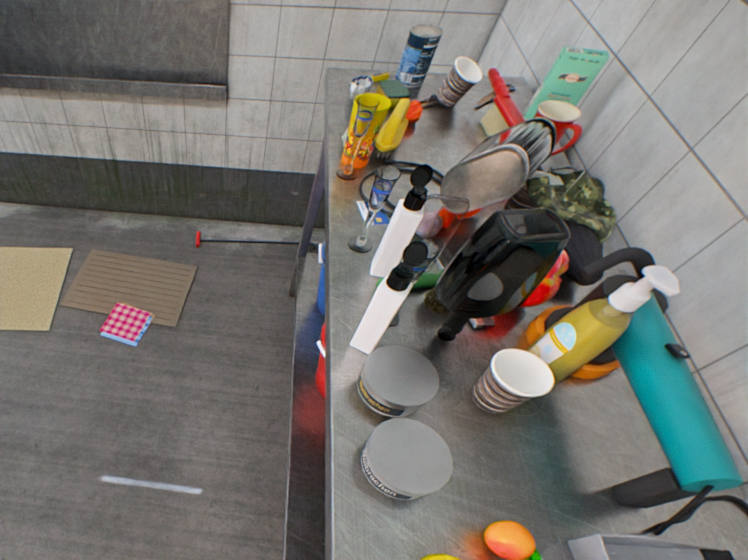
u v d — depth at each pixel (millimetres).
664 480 496
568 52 850
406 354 631
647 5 831
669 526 492
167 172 2071
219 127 1847
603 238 744
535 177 795
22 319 1921
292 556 1144
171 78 1696
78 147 2024
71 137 1986
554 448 596
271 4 1459
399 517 550
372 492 568
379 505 558
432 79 1168
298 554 1147
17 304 1969
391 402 590
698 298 671
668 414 498
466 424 618
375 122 861
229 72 1658
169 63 1651
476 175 726
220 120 1821
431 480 530
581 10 1015
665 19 788
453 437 607
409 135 1022
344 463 590
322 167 1407
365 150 916
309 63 1593
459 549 528
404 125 978
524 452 594
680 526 538
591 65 850
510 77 1167
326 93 1157
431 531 540
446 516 550
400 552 528
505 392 574
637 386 538
